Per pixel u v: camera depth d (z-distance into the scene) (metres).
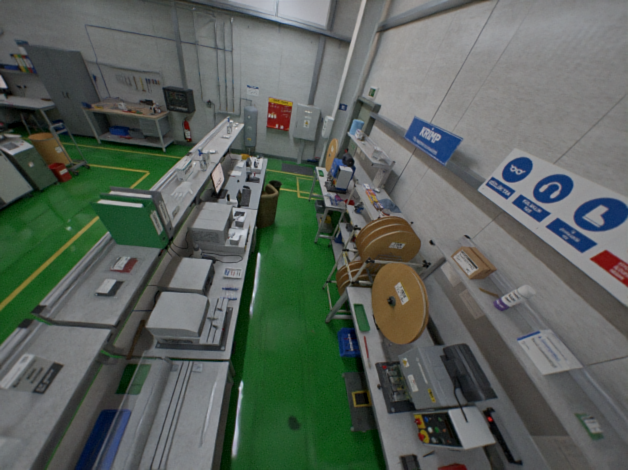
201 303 1.268
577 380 0.787
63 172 3.387
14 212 2.724
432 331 1.851
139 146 5.049
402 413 1.233
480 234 1.502
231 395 1.770
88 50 3.920
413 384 1.084
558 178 0.961
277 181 4.549
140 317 1.356
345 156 3.006
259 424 1.656
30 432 0.530
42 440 0.525
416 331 1.148
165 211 1.122
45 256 2.343
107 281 0.909
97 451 0.858
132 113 4.360
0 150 2.574
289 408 1.783
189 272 1.491
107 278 0.944
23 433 0.524
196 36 3.932
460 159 1.732
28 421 0.545
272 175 5.190
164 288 1.379
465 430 0.828
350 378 1.985
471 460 1.098
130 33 3.799
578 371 0.795
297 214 4.110
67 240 2.582
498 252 1.358
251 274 2.817
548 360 0.778
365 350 1.506
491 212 1.432
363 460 1.594
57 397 0.602
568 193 0.919
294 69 4.465
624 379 0.755
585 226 0.851
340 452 1.610
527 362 0.822
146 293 1.491
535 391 0.939
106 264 0.997
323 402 1.867
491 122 1.469
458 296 1.457
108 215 0.948
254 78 4.553
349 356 2.208
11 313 1.820
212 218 1.817
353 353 2.116
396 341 1.312
